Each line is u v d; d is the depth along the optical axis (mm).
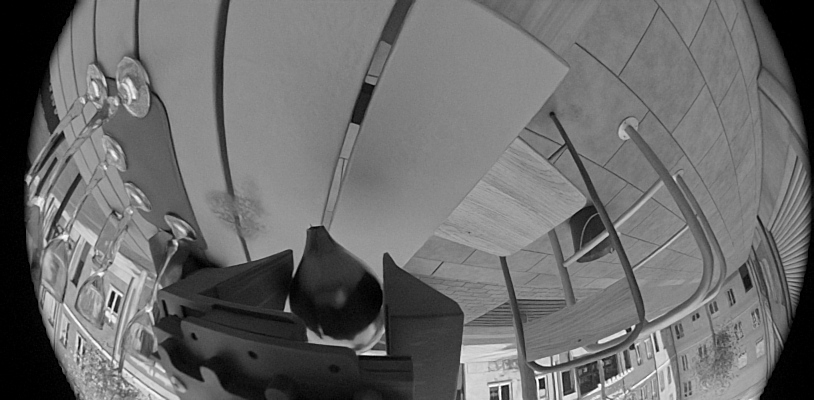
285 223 194
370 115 122
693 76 566
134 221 217
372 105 118
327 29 88
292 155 140
